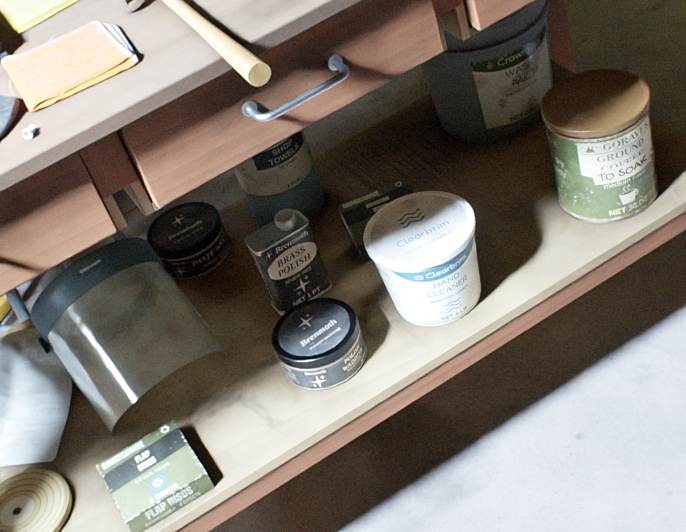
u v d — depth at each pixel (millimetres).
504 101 1918
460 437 1916
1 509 1622
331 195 1988
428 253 1603
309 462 1625
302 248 1743
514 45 1854
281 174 1871
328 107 1319
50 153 1155
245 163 1859
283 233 1725
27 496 1628
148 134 1223
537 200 1839
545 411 1911
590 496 1767
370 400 1622
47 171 1186
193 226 1916
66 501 1602
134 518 1528
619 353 1961
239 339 1779
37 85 1230
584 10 2778
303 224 1730
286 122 1301
